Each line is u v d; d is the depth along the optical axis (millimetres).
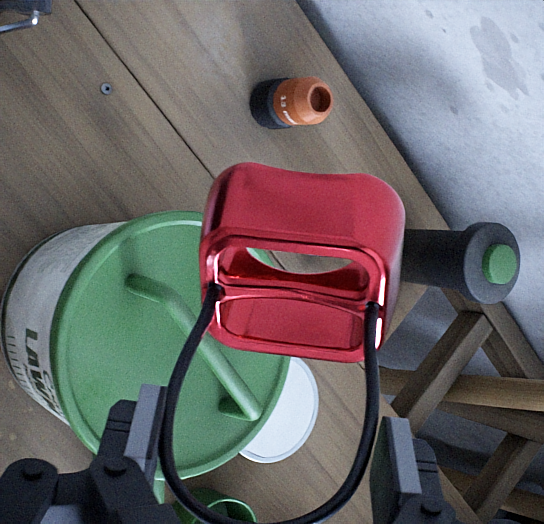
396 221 308
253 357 581
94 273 525
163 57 670
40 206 631
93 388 528
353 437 777
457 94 721
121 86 655
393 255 303
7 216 620
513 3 617
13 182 620
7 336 603
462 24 662
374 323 304
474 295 693
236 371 535
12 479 233
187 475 560
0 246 618
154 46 666
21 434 633
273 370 589
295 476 750
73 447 652
